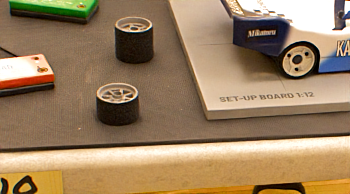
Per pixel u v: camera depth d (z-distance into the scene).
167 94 0.874
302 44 0.881
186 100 0.867
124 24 0.931
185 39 0.958
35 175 0.764
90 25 0.992
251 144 0.816
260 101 0.855
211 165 0.805
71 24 0.990
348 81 0.910
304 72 0.902
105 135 0.797
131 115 0.814
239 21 0.847
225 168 0.811
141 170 0.789
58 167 0.766
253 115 0.850
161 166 0.792
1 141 0.772
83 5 0.993
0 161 0.755
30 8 0.987
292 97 0.869
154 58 0.938
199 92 0.870
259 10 0.902
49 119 0.812
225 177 0.817
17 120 0.805
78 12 0.984
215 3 1.050
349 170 0.850
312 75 0.913
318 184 2.068
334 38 0.890
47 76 0.849
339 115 0.871
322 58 0.898
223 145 0.810
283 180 0.838
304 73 0.902
